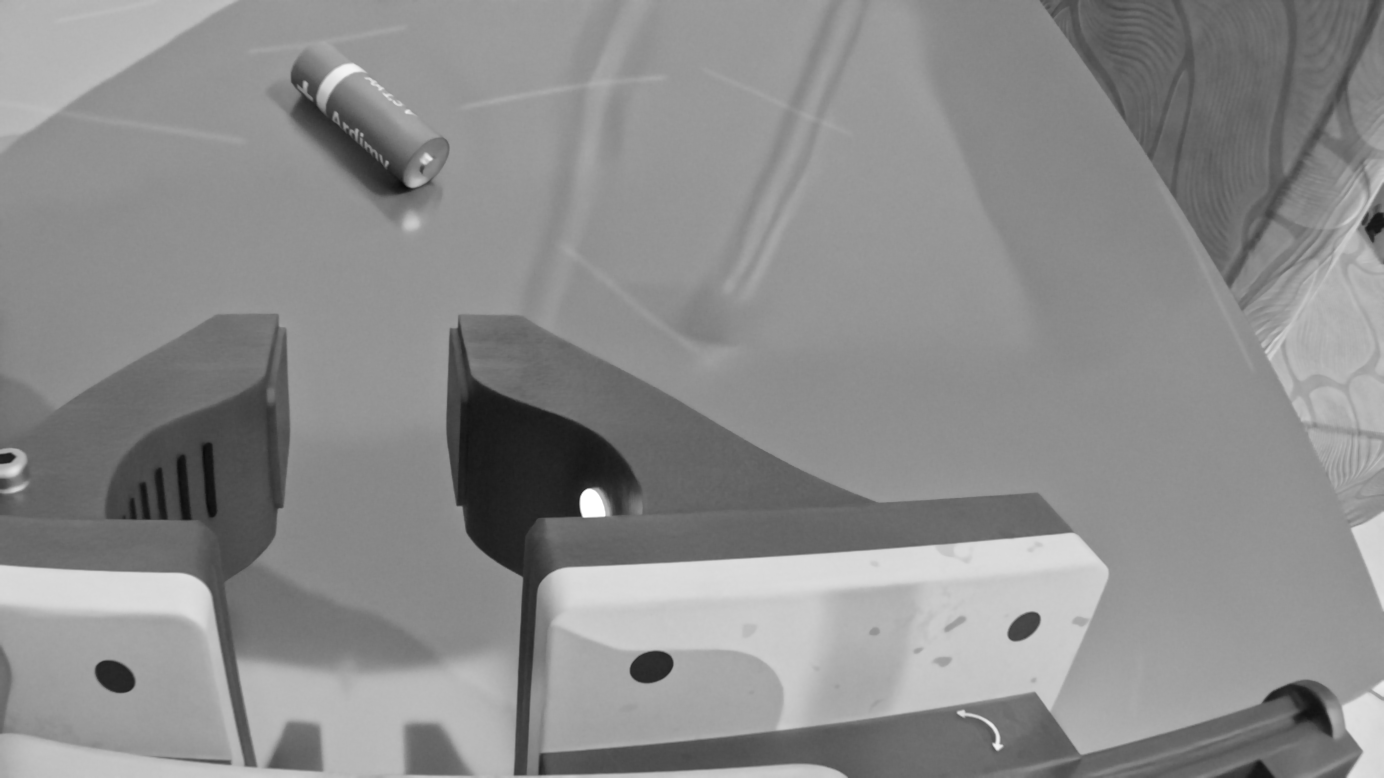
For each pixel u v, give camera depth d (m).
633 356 0.240
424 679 0.182
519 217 0.256
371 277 0.232
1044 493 0.250
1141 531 0.252
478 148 0.266
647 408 0.114
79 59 0.247
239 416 0.105
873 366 0.259
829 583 0.070
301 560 0.188
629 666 0.068
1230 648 0.237
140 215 0.223
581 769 0.069
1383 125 0.458
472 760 0.176
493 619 0.193
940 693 0.078
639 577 0.068
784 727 0.075
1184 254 0.333
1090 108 0.372
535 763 0.071
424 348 0.225
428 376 0.221
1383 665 0.249
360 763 0.169
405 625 0.187
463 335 0.127
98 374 0.196
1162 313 0.309
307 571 0.187
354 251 0.235
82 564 0.059
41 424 0.091
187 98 0.249
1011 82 0.364
